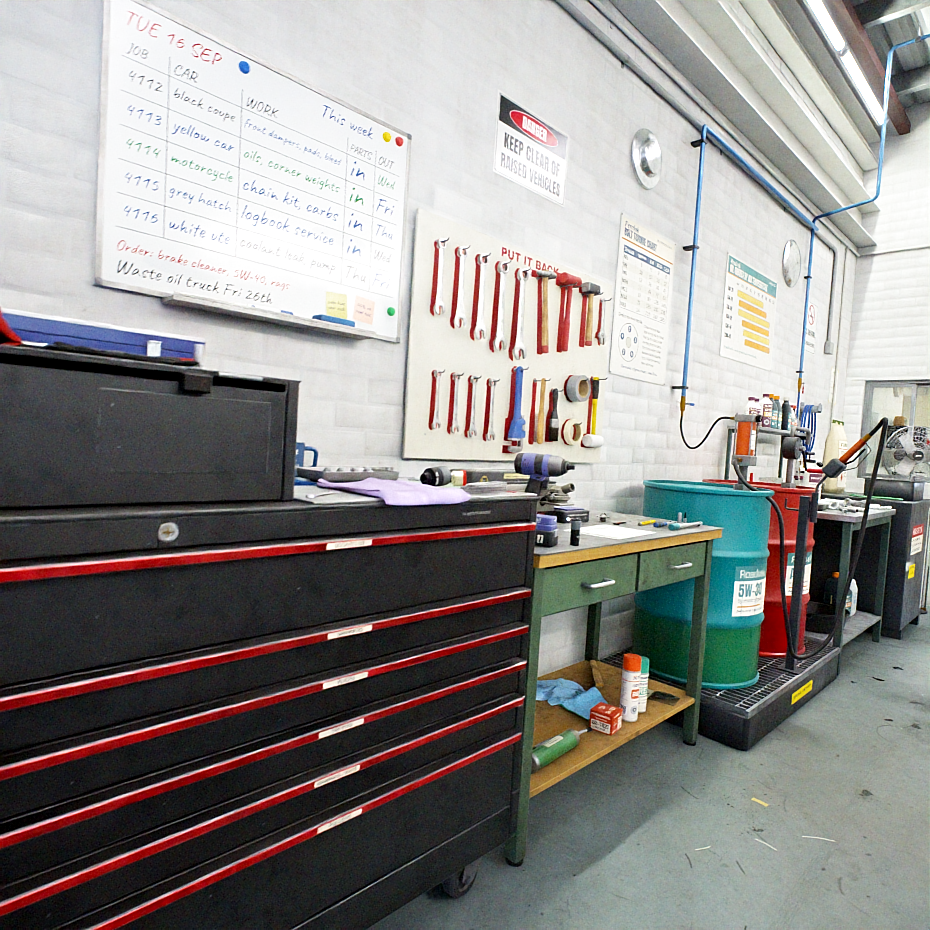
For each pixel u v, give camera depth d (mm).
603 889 1693
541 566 1693
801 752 2552
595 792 2164
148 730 943
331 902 1250
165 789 968
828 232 5145
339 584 1205
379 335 2002
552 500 2180
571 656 2946
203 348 1284
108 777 937
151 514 946
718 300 3778
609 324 2906
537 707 2358
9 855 855
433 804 1435
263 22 1675
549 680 2558
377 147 1946
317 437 1889
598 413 2898
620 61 2864
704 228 3577
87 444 940
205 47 1562
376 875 1329
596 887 1699
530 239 2513
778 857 1874
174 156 1530
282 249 1748
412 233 2086
